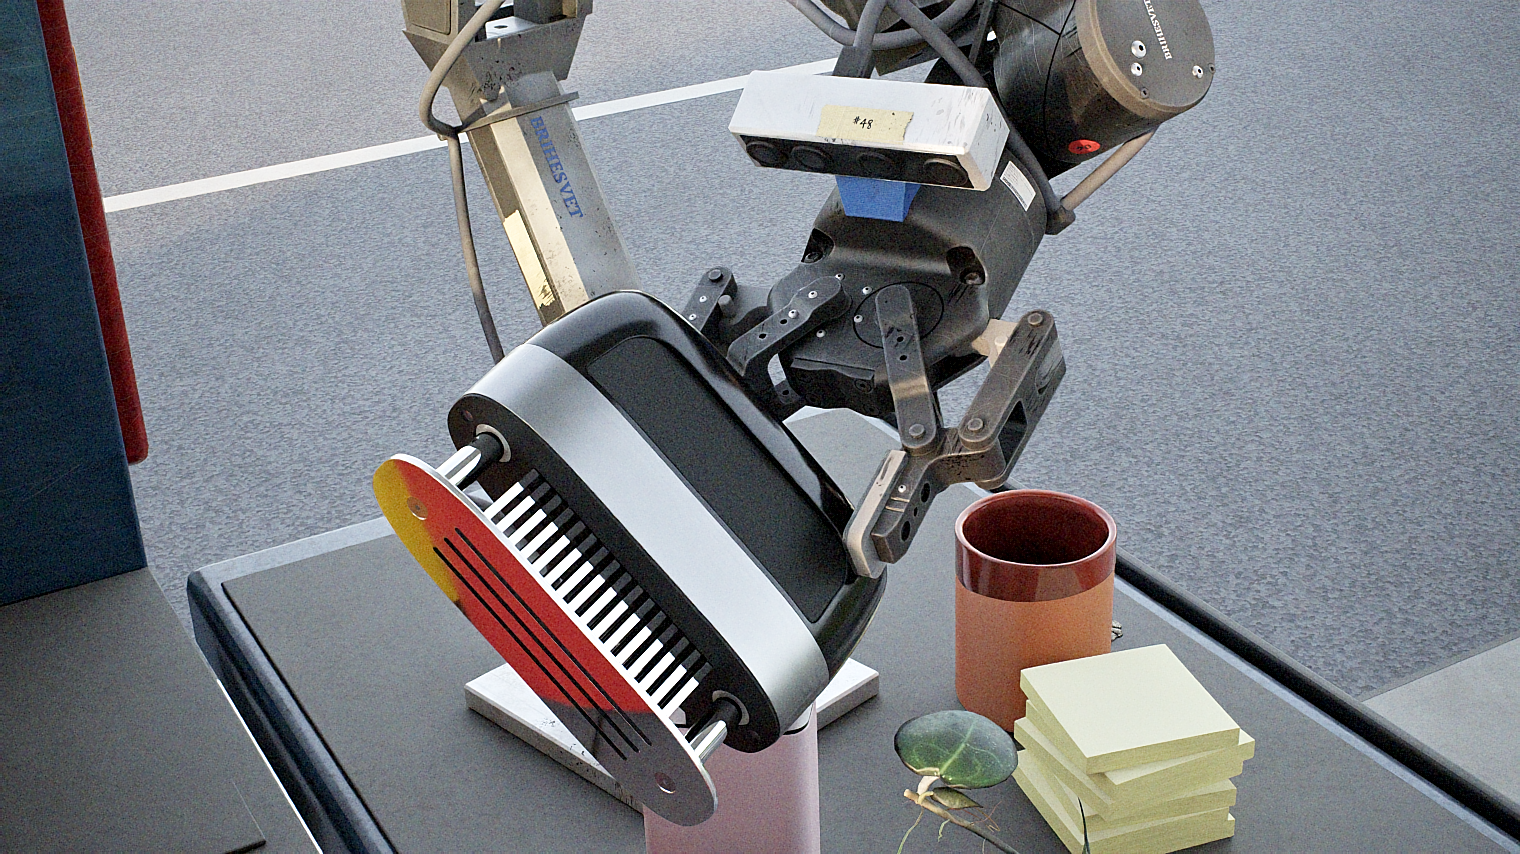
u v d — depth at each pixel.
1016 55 0.690
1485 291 3.714
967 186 0.645
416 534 0.582
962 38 0.744
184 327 3.786
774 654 0.597
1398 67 5.072
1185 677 0.941
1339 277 3.803
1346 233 4.015
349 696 1.060
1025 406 0.641
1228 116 4.750
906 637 1.094
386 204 4.391
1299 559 2.843
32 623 1.148
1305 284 3.777
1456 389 3.334
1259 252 3.937
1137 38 0.668
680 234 4.150
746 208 4.282
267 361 3.624
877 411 0.670
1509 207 4.116
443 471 0.579
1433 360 3.443
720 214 4.253
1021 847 0.924
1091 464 3.135
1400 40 5.301
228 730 1.042
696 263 3.994
